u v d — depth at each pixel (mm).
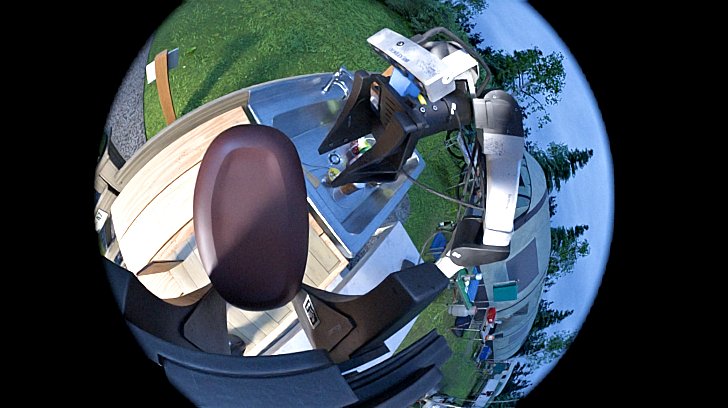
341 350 57
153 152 261
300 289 93
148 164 203
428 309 1894
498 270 2188
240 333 267
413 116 125
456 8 4985
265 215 74
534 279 1816
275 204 77
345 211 820
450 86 92
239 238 67
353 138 233
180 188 277
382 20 2878
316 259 457
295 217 82
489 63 8988
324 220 504
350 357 52
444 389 1675
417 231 2113
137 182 168
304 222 87
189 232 274
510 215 188
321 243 480
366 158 171
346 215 817
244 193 68
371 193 942
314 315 76
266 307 74
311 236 469
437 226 2437
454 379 1947
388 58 111
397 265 584
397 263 586
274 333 321
